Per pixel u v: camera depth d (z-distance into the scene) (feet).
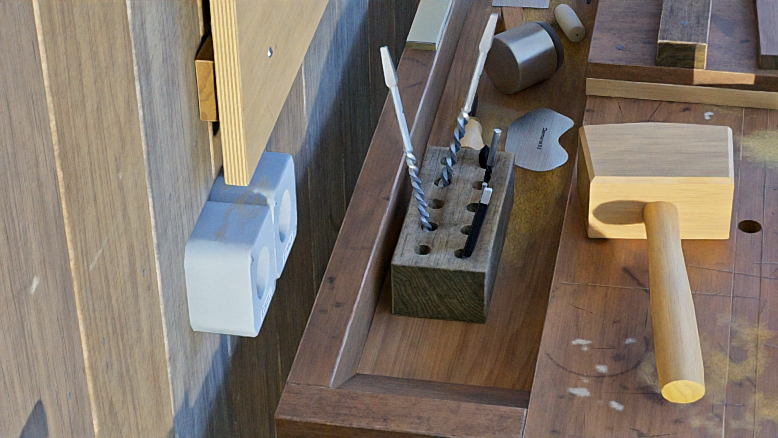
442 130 6.077
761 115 5.744
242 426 5.222
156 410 4.358
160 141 4.199
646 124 5.336
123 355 4.066
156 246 4.247
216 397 4.904
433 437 4.608
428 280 5.209
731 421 4.617
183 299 4.504
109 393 3.992
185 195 4.440
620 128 5.322
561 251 5.198
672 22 5.791
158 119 4.169
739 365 4.789
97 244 3.824
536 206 5.720
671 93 5.801
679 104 5.803
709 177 5.115
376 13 6.696
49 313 3.575
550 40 6.181
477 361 5.131
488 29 5.322
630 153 5.217
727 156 5.195
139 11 3.963
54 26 3.464
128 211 4.011
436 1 6.309
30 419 3.523
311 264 5.959
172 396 4.494
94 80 3.715
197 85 4.431
